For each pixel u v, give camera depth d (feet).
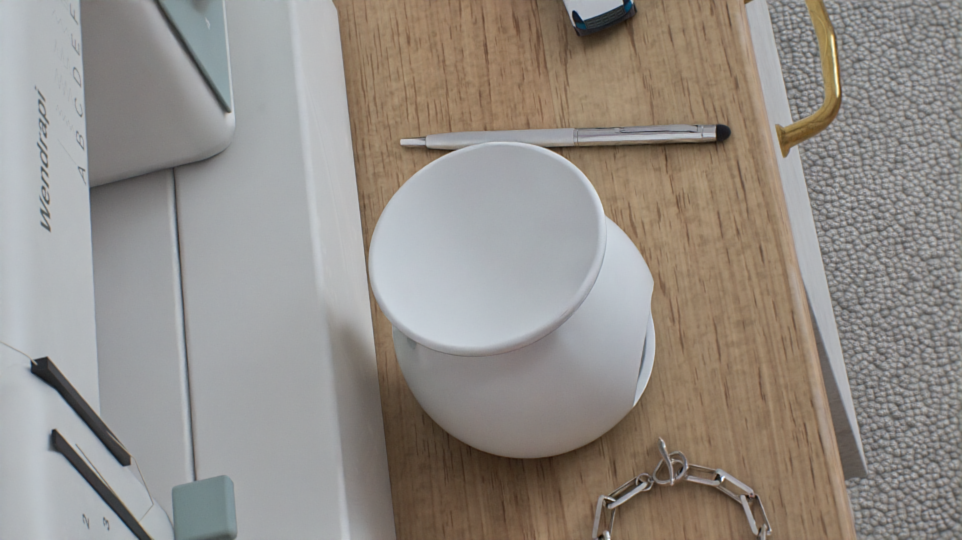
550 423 3.277
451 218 3.285
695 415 3.400
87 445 2.679
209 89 3.369
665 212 3.555
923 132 6.401
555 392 3.246
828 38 5.472
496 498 3.414
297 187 3.406
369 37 3.817
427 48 3.782
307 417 3.239
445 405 3.297
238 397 3.277
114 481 2.735
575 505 3.382
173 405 3.295
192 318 3.350
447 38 3.782
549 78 3.705
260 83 3.500
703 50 3.663
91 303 2.854
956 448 5.990
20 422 2.576
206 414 3.277
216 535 2.871
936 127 6.398
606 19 3.674
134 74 3.275
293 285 3.336
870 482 6.002
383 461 3.423
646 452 3.392
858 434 5.765
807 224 5.755
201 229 3.412
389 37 3.808
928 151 6.372
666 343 3.460
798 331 3.421
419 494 3.445
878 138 6.424
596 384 3.263
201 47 3.340
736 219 3.523
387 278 3.243
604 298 3.248
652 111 3.637
